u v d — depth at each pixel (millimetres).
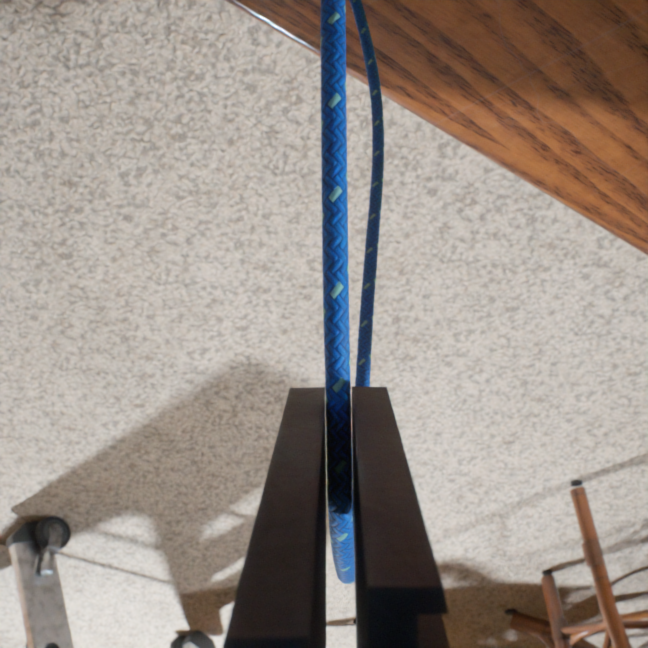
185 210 1463
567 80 333
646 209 382
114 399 1874
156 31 1212
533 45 322
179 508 2231
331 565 2469
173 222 1484
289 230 1495
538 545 2364
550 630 2632
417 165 1385
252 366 1781
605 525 2276
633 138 354
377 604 63
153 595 2640
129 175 1407
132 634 2880
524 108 343
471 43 322
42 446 2019
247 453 2030
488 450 2009
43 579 2226
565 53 325
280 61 1246
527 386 1822
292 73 1261
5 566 2504
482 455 2025
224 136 1347
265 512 79
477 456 2028
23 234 1509
